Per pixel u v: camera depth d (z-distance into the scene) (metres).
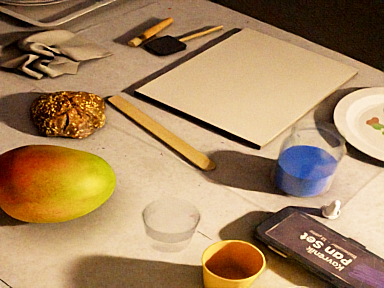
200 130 0.996
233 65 1.118
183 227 0.846
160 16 1.251
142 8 1.272
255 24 1.249
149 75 1.097
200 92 1.053
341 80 1.105
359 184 0.926
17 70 1.089
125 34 1.193
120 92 1.057
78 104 0.968
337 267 0.779
